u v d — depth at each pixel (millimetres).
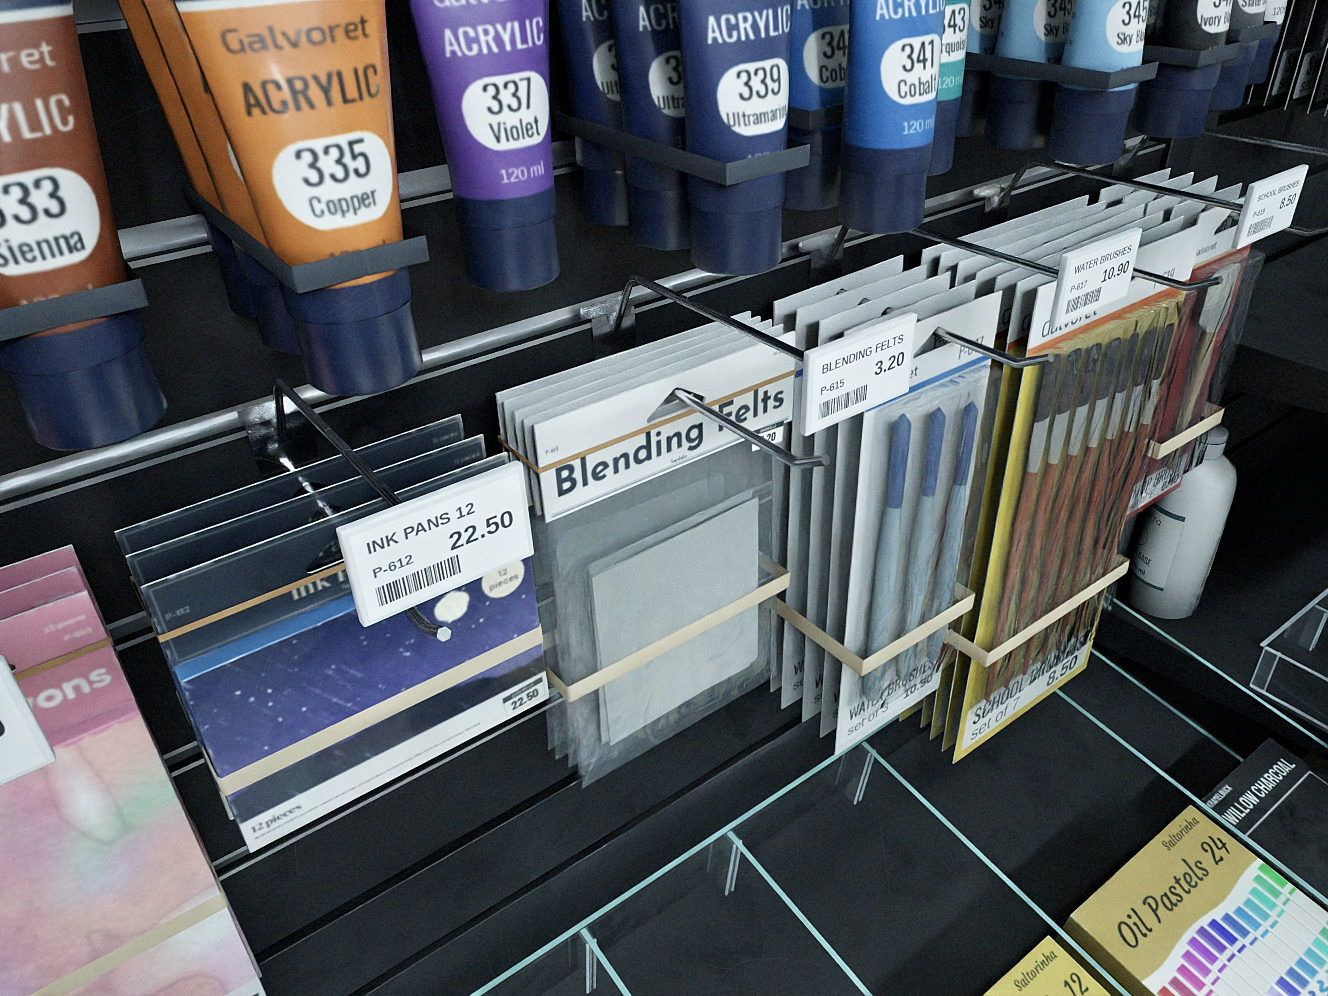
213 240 337
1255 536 1051
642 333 503
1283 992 648
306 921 535
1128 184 557
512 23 326
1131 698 930
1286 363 744
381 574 267
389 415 436
